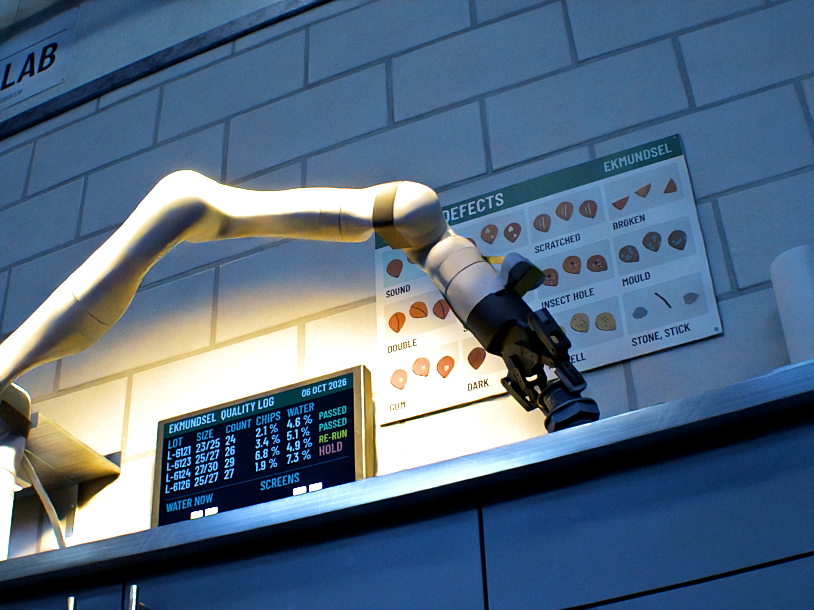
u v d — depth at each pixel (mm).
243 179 2729
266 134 2771
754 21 2326
